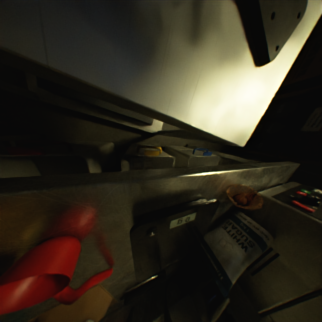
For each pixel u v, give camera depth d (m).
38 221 0.087
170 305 0.292
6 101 0.523
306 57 0.872
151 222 0.114
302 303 0.188
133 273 0.213
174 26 0.074
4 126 0.558
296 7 0.095
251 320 0.289
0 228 0.078
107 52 0.066
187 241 0.190
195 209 0.144
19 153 0.238
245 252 0.202
